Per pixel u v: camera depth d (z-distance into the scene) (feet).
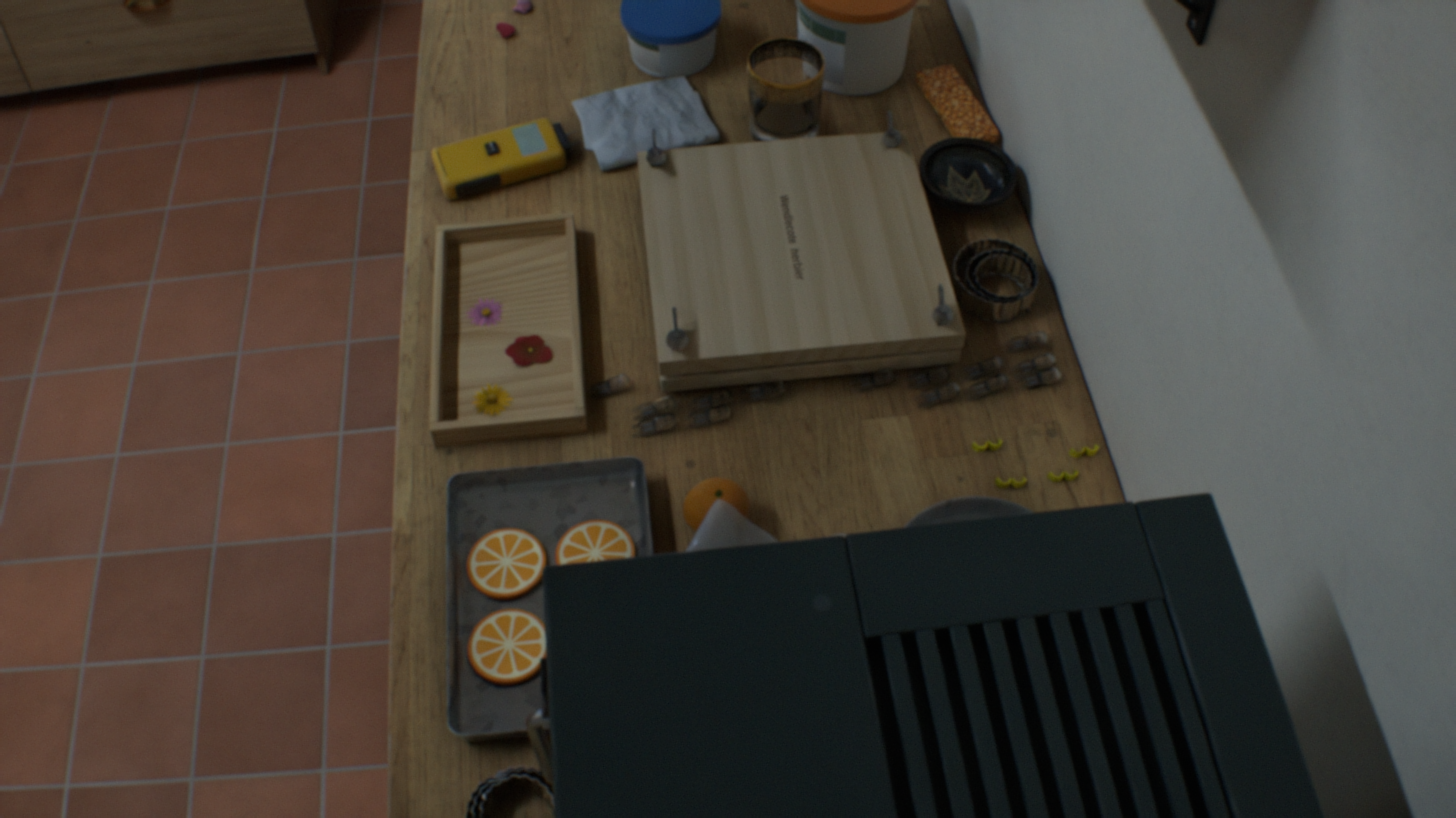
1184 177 2.958
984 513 3.504
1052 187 3.929
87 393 7.273
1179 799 1.928
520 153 4.225
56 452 7.019
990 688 2.100
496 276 3.994
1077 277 3.791
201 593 6.504
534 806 3.018
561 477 3.538
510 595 3.323
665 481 3.572
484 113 4.473
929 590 2.149
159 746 5.991
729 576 2.163
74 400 7.242
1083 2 3.469
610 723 2.004
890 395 3.752
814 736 1.995
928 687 2.045
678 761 1.968
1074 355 3.849
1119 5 3.216
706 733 1.996
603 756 1.971
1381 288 2.167
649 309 3.939
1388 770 2.250
